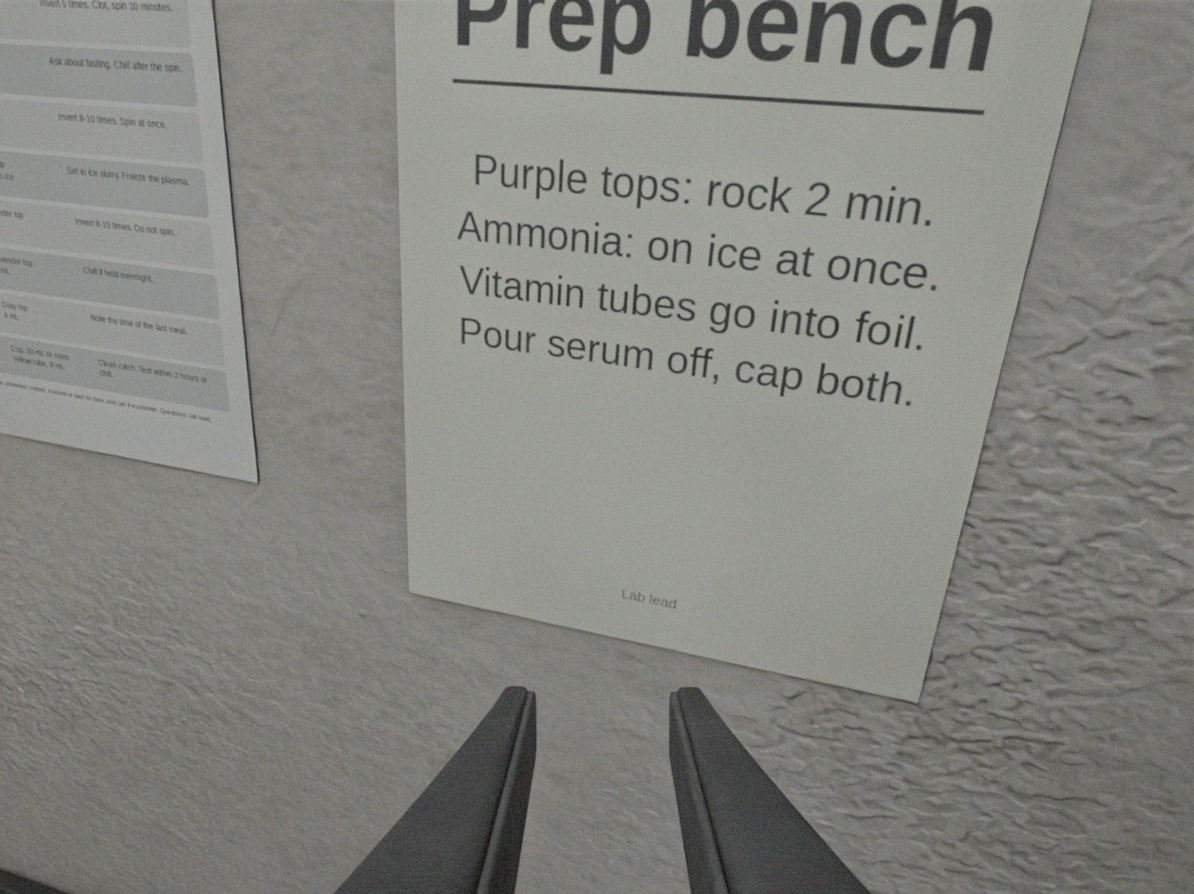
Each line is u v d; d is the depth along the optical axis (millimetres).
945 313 278
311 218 333
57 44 336
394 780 429
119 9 323
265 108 322
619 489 334
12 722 503
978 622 313
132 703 466
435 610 383
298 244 338
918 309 280
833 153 271
